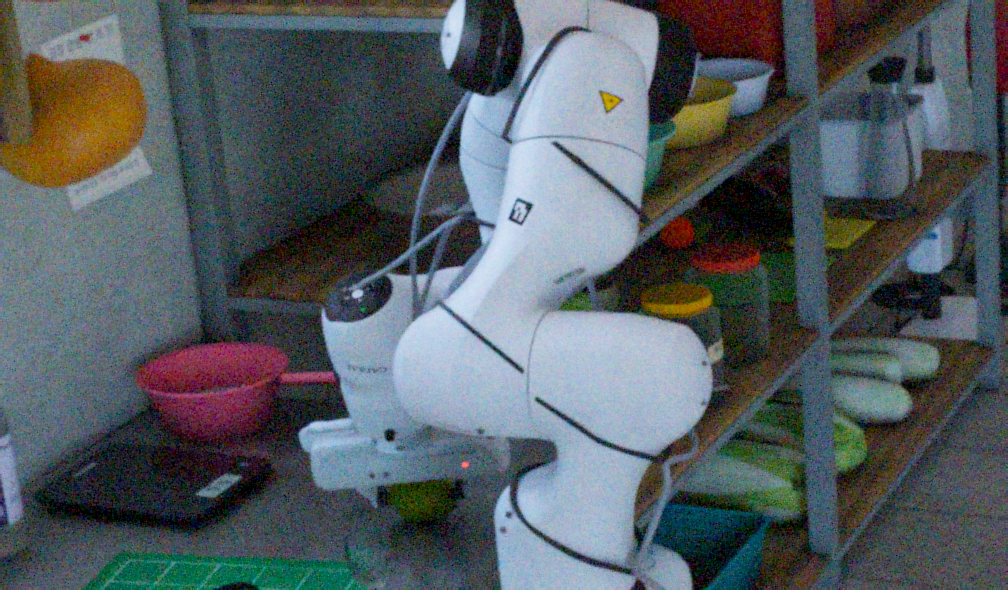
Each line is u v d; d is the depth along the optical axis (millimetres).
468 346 1889
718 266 3634
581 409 1859
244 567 2457
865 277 4022
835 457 4199
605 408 1852
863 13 4087
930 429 4421
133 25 2850
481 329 1891
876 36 4022
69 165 974
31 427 2731
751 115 3590
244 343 2912
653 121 2073
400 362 1916
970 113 6193
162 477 2669
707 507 4093
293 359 3239
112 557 2514
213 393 2754
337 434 2447
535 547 1917
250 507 2612
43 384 2745
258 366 2898
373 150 3393
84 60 996
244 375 2909
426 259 2972
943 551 4139
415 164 3132
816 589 3881
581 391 1854
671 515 3953
